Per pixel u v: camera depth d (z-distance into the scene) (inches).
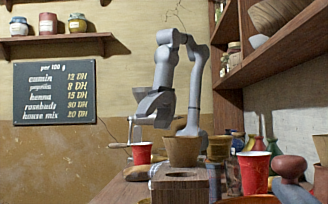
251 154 33.49
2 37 80.36
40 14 75.68
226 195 34.26
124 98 77.39
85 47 79.03
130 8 79.40
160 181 21.06
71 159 76.63
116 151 76.30
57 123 77.03
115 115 77.11
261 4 28.14
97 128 77.03
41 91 77.92
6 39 74.59
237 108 74.97
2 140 77.89
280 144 48.79
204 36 77.85
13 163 77.22
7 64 79.63
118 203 32.50
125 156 76.08
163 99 44.73
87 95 77.27
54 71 78.23
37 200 76.10
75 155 76.68
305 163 17.52
